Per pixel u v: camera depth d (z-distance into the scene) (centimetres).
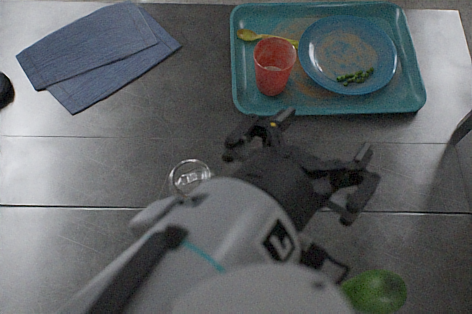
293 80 80.9
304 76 81.3
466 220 70.4
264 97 79.1
